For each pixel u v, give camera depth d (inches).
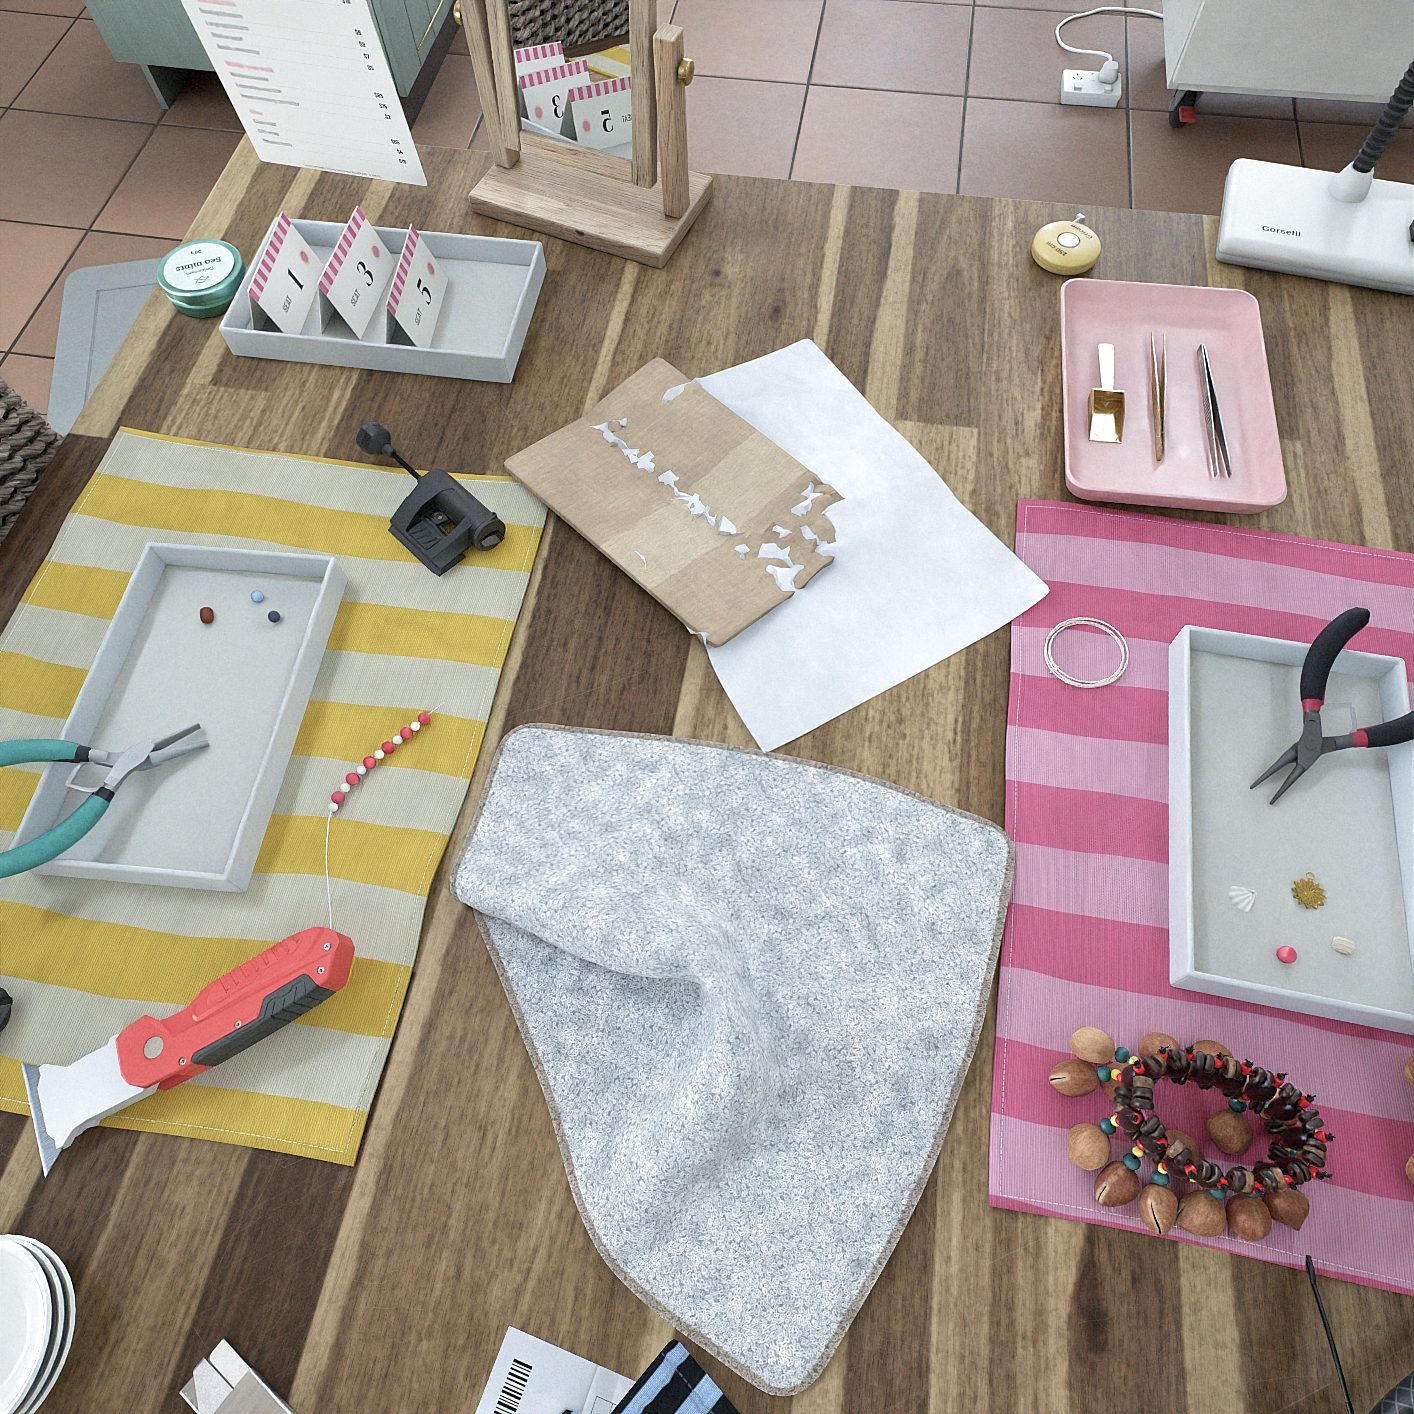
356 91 30.09
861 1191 19.11
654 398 28.18
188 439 28.16
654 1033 20.45
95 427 28.52
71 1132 19.50
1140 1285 18.49
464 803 23.07
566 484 26.67
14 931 21.82
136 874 21.57
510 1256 18.86
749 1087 18.81
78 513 26.97
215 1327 18.44
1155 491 26.68
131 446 28.06
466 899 21.39
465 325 29.97
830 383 28.84
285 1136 19.81
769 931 21.40
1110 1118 19.74
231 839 22.55
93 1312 18.59
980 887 21.75
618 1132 19.54
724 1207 19.02
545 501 26.33
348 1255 18.92
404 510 26.30
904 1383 17.86
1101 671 24.32
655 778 23.03
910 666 24.51
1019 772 23.03
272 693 24.25
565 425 28.31
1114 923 21.51
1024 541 26.11
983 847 22.19
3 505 28.05
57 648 25.09
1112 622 24.97
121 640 24.56
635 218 31.33
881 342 29.59
